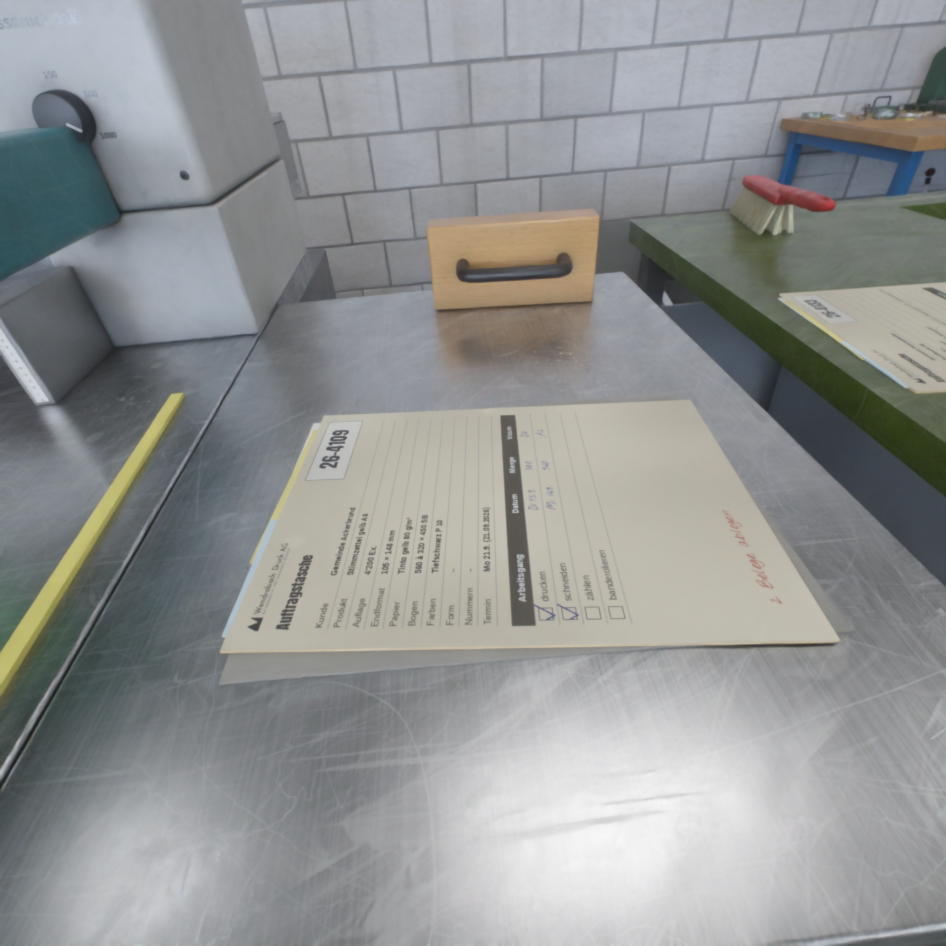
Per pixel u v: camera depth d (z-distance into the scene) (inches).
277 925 7.29
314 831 8.16
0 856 8.18
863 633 10.23
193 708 9.91
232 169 23.13
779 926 6.94
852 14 84.88
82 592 12.41
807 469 14.21
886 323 20.76
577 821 8.04
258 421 18.12
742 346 44.27
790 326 21.29
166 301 23.05
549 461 14.99
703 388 17.91
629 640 10.28
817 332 20.70
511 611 11.00
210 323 23.83
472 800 8.36
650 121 91.80
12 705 10.21
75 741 9.56
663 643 10.18
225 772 8.95
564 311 24.11
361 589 11.73
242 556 13.01
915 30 86.93
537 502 13.64
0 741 9.65
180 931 7.30
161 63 18.07
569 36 83.47
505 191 96.78
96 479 16.02
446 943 7.02
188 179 20.23
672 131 93.05
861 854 7.48
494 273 22.13
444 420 17.10
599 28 83.18
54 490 15.71
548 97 88.30
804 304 22.76
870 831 7.69
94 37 17.45
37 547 13.76
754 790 8.21
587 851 7.73
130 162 19.72
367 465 15.42
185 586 12.35
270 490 15.03
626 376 18.92
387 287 106.22
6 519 14.77
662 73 87.58
